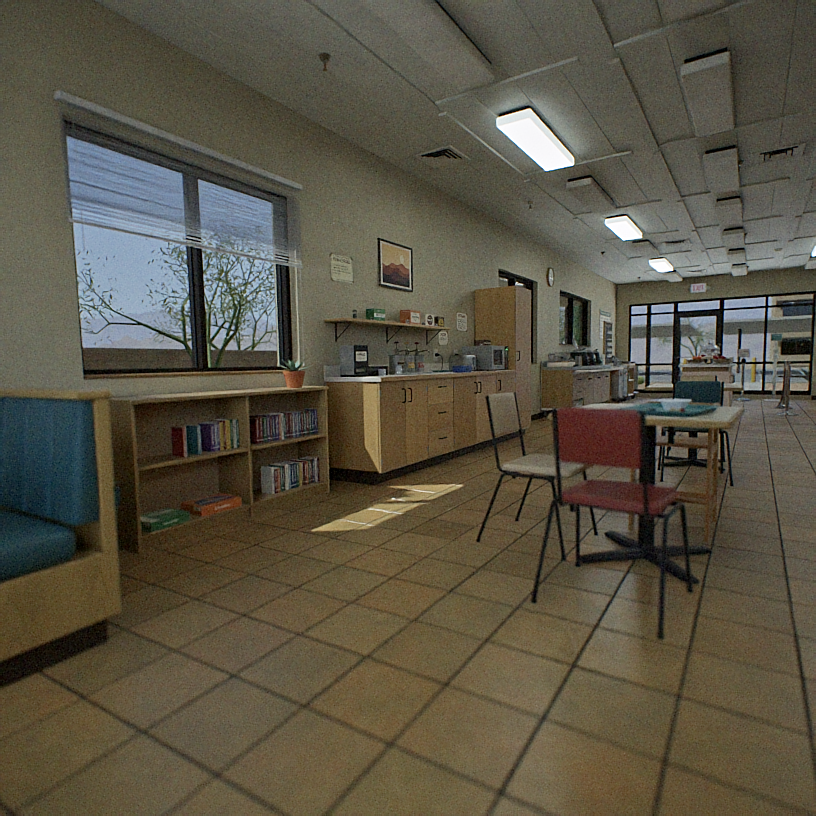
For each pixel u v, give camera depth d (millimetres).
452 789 1294
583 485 2424
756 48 3593
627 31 3361
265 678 1760
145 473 3309
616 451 2054
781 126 4819
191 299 3731
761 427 7795
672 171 5861
